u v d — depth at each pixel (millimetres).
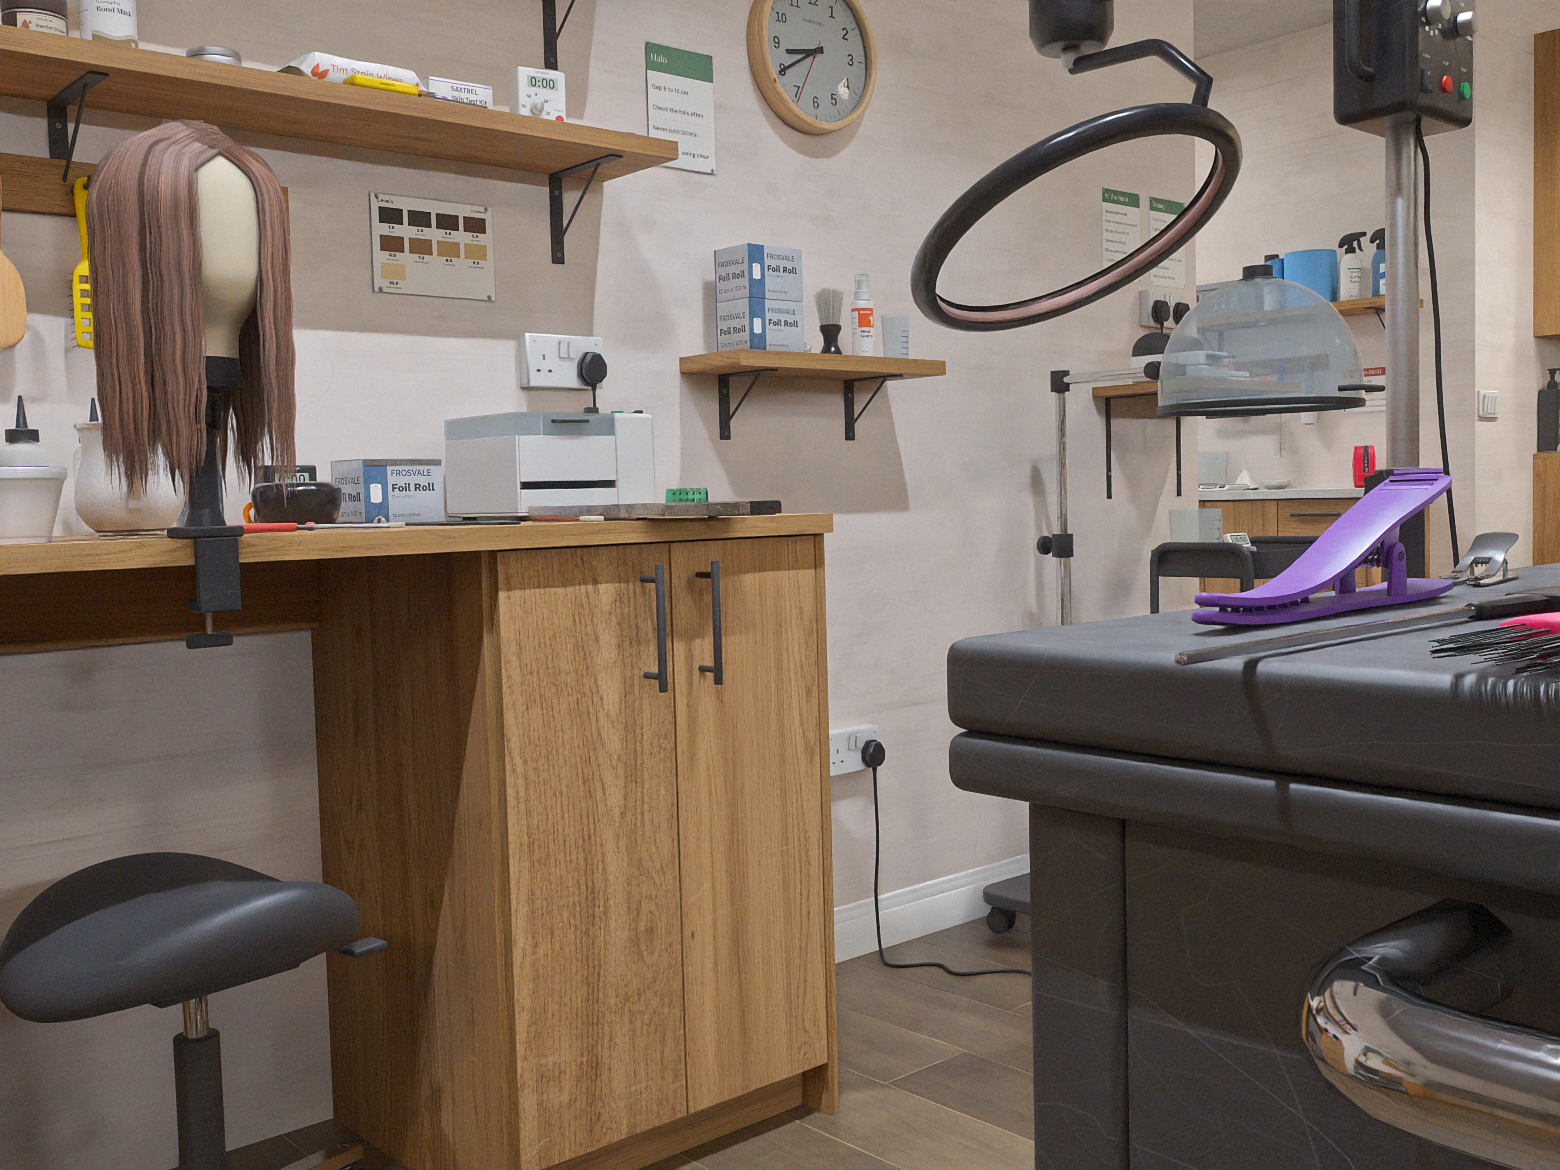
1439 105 1767
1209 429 5523
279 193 1550
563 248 2471
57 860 1976
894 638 3027
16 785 1940
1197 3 4832
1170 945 262
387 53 2258
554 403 2473
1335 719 223
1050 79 3312
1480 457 4819
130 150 1474
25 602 1914
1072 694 260
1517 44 4922
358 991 2152
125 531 1799
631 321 2572
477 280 2366
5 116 1911
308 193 2181
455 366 2349
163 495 1805
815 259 2855
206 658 2100
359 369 2242
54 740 1970
